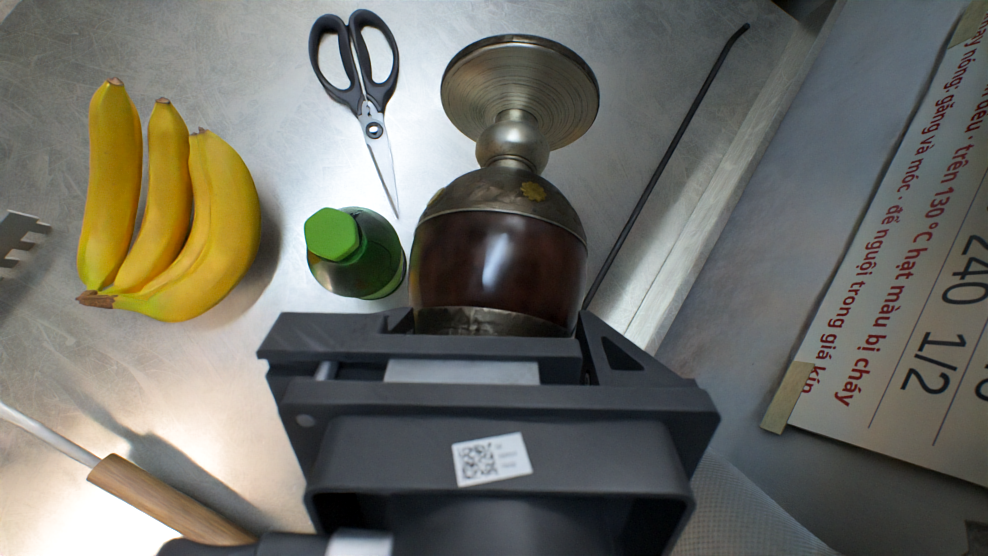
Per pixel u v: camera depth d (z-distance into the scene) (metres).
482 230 0.164
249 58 0.445
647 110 0.507
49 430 0.375
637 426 0.103
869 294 0.320
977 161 0.304
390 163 0.450
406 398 0.103
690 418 0.104
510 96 0.212
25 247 0.400
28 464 0.395
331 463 0.093
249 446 0.423
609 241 0.490
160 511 0.380
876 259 0.332
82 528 0.399
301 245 0.442
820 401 0.307
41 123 0.414
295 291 0.438
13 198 0.407
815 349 0.335
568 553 0.085
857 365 0.298
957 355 0.248
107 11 0.428
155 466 0.410
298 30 0.454
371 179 0.456
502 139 0.204
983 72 0.341
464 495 0.092
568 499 0.095
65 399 0.403
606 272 0.481
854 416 0.280
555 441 0.099
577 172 0.490
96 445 0.404
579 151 0.491
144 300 0.358
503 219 0.166
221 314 0.427
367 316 0.127
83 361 0.407
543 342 0.120
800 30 0.525
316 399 0.103
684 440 0.109
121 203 0.374
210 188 0.369
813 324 0.350
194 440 0.416
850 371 0.300
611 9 0.508
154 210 0.388
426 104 0.469
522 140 0.203
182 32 0.437
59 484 0.398
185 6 0.439
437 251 0.170
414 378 0.112
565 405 0.103
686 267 0.444
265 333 0.432
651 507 0.112
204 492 0.415
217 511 0.416
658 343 0.427
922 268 0.296
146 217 0.388
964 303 0.260
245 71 0.444
